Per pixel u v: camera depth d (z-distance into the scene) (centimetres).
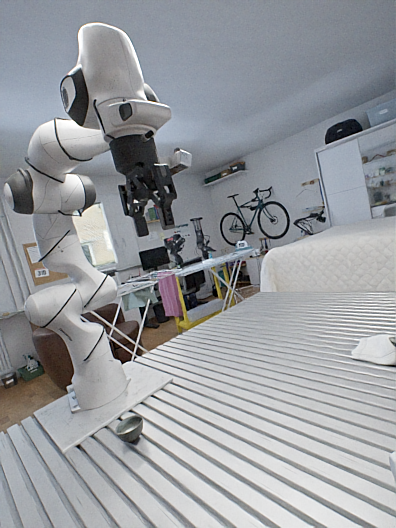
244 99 292.1
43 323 79.6
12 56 164.3
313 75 273.7
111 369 89.8
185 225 561.5
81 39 44.3
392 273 148.7
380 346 80.2
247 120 354.3
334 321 110.2
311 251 177.2
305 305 136.4
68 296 82.9
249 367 90.1
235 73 238.0
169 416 74.7
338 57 250.2
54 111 232.8
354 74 292.0
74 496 56.1
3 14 136.8
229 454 57.6
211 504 48.0
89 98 46.8
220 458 57.1
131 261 473.6
